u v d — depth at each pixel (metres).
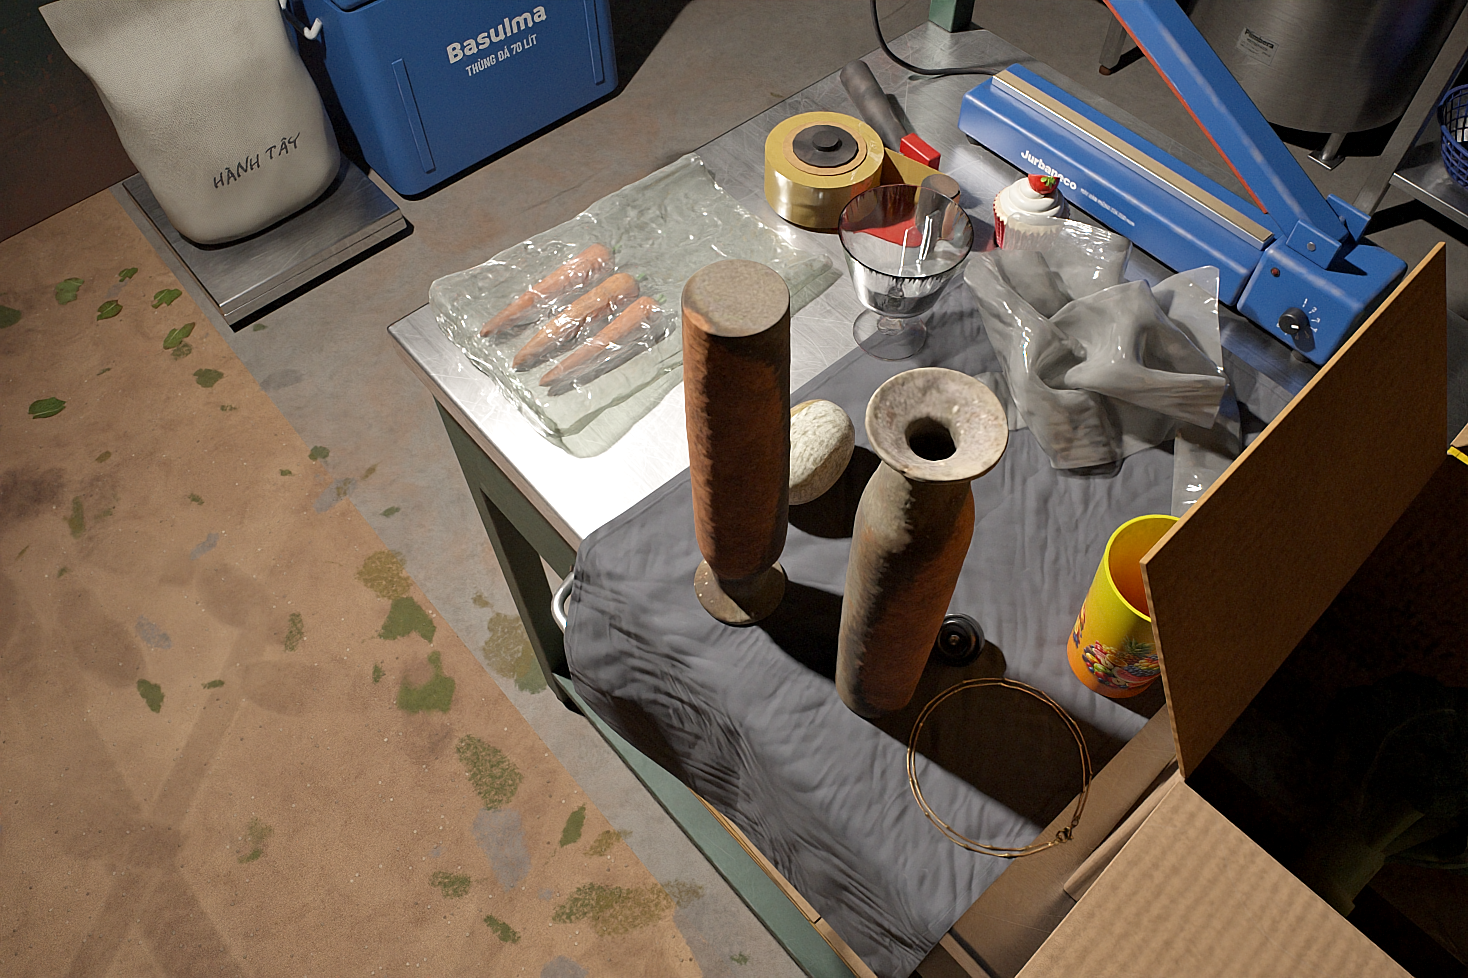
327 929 1.427
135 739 1.577
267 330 2.031
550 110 2.296
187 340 2.019
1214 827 0.470
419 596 1.710
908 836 0.683
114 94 1.737
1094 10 2.602
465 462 1.041
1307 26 2.011
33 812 1.513
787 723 0.724
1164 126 2.350
